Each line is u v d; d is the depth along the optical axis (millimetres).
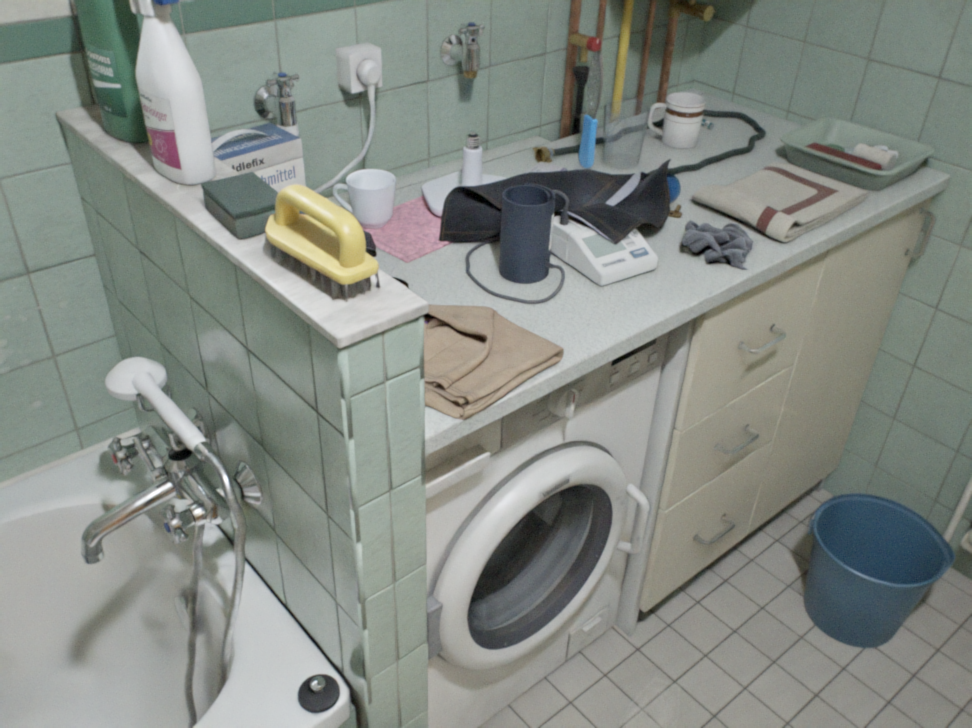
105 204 1279
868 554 2082
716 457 1781
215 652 1368
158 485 1220
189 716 1462
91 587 1567
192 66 1044
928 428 2082
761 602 2068
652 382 1578
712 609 2047
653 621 2014
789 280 1622
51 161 1318
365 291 911
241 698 1196
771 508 2133
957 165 1820
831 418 2112
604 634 1981
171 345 1285
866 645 1966
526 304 1379
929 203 1881
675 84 2186
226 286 1029
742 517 2034
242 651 1257
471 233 1538
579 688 1869
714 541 1889
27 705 1604
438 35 1660
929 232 1868
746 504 2012
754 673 1912
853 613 1907
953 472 2075
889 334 2070
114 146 1194
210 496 1179
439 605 1404
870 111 1916
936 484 2120
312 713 1181
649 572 1852
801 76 2007
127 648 1615
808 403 1970
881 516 2028
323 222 871
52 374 1475
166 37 1020
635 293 1415
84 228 1395
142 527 1478
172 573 1440
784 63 2027
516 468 1435
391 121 1681
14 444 1489
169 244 1130
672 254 1525
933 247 1918
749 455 1892
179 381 1321
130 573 1547
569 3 1836
